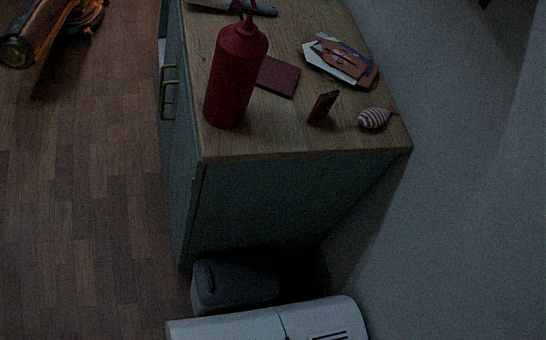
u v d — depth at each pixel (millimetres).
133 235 1433
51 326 1195
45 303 1226
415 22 805
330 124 827
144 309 1315
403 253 920
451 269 762
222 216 983
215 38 873
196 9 909
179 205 1081
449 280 767
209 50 850
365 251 1083
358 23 1021
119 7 1983
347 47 932
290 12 982
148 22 1969
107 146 1577
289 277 1499
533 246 562
